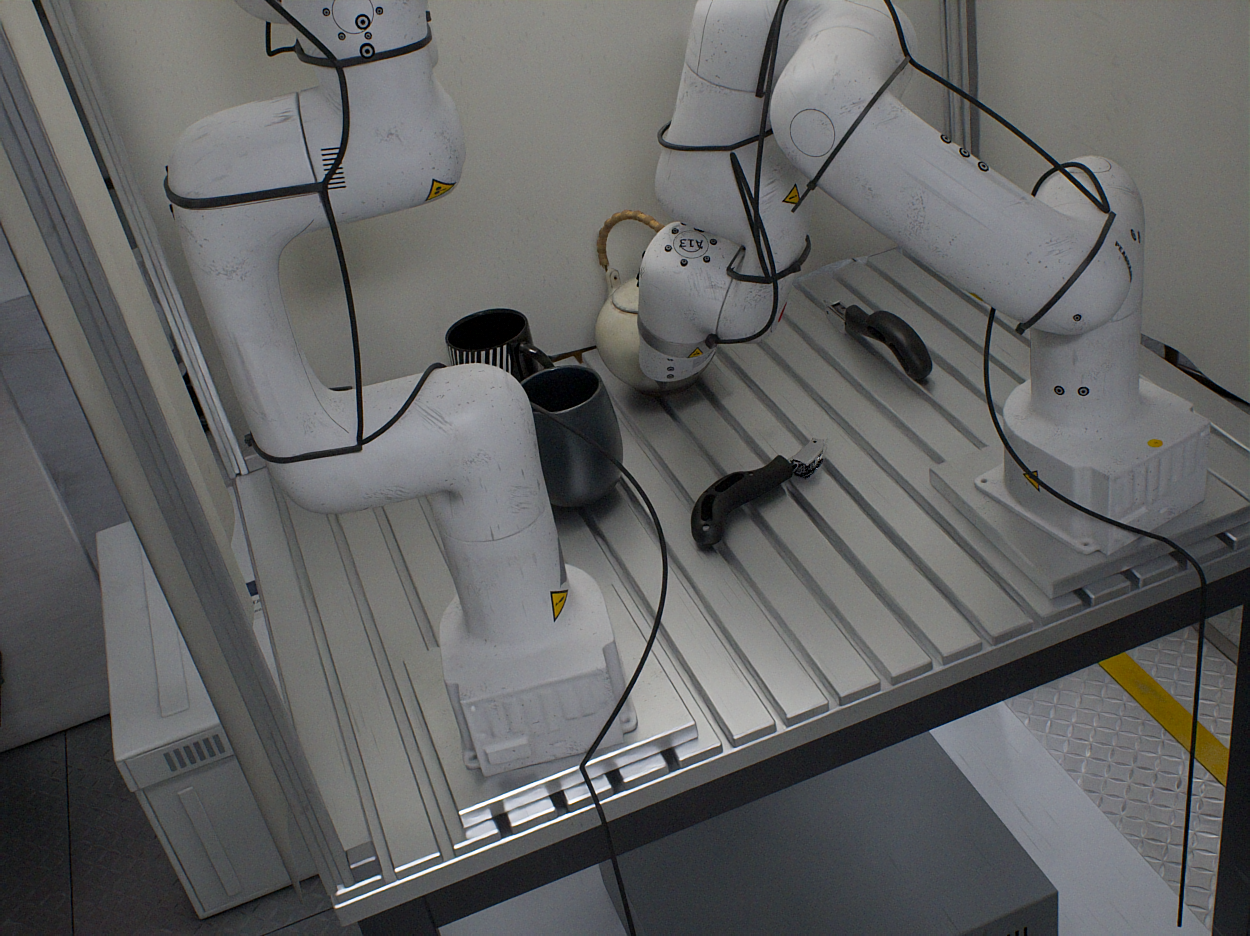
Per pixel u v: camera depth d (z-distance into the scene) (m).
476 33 1.346
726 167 1.086
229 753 2.042
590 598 1.050
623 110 1.430
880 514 1.219
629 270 1.512
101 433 0.794
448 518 0.965
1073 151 1.400
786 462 1.272
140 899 2.245
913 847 1.560
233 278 0.834
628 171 1.461
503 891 1.051
